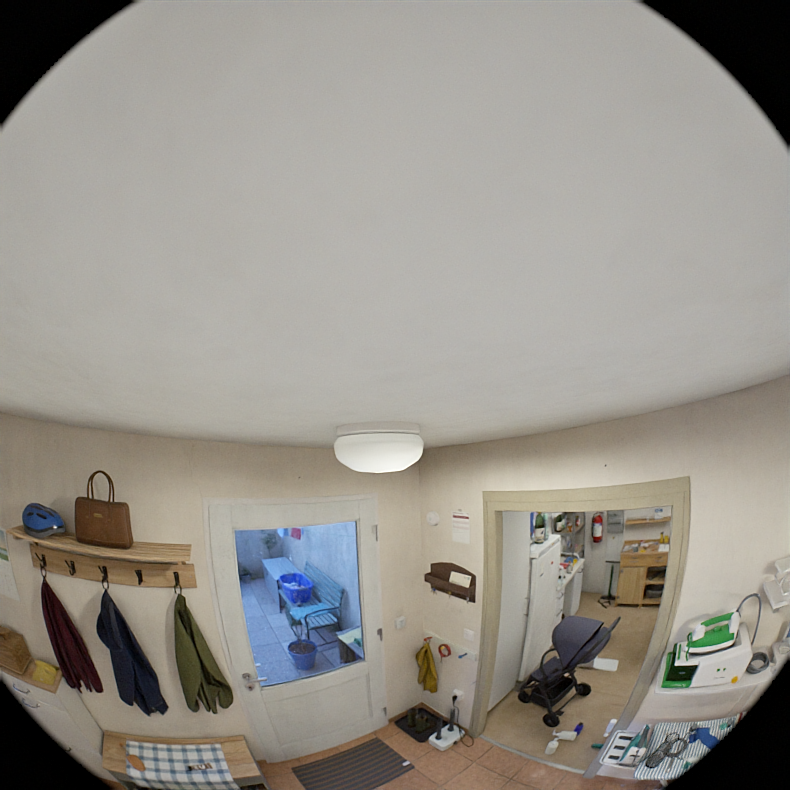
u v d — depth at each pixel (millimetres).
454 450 1763
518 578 1663
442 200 106
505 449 1460
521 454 1374
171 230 100
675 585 569
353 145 77
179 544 995
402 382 389
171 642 786
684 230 81
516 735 901
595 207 93
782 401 295
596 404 610
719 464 549
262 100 51
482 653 1251
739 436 482
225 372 314
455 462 1743
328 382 377
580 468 1097
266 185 91
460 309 204
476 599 1415
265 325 214
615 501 919
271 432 886
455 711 1226
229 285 157
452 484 1737
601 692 1006
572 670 1029
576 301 181
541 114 55
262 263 142
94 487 798
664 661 416
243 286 160
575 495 1082
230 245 122
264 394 423
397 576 1699
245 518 1236
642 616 1790
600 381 401
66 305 118
